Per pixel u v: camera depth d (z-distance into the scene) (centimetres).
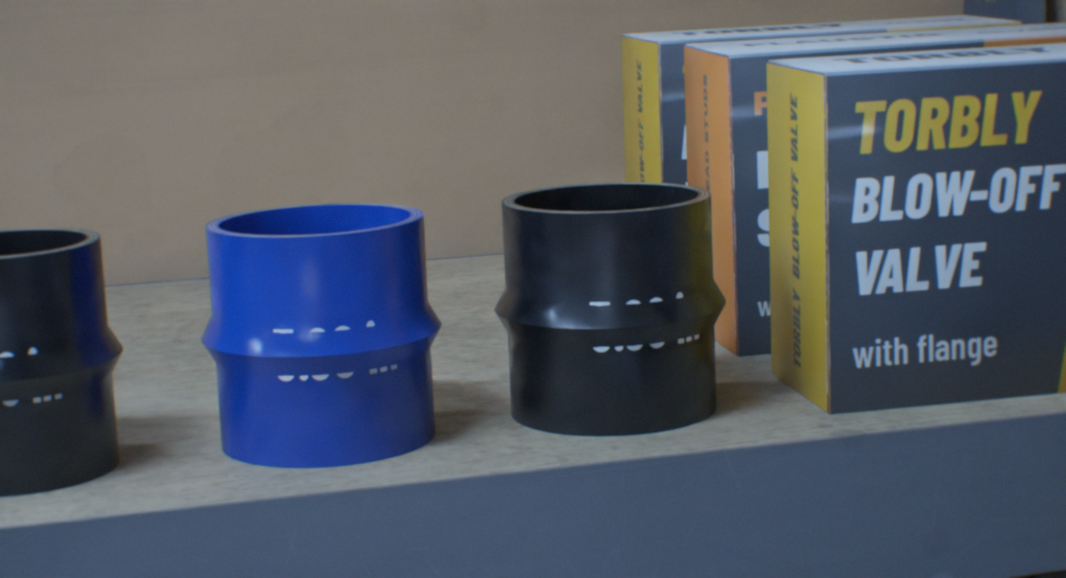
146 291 113.4
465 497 73.1
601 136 123.2
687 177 96.4
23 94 114.4
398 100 119.7
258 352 74.4
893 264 79.2
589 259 76.7
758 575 76.5
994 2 126.2
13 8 113.4
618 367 77.5
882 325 79.5
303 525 71.7
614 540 74.8
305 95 118.3
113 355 75.1
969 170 79.1
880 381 79.9
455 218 121.8
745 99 88.7
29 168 115.2
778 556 76.6
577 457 75.2
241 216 79.8
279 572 71.8
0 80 113.9
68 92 115.0
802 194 80.9
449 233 121.9
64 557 69.8
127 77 115.6
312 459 75.2
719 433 77.8
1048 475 78.8
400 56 119.3
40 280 72.3
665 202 83.4
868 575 77.7
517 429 79.6
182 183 117.5
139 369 93.4
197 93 116.8
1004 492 78.5
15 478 73.1
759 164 89.3
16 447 72.9
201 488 73.1
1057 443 78.7
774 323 85.9
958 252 79.6
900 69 77.8
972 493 78.1
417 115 120.2
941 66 78.2
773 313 86.0
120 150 116.2
